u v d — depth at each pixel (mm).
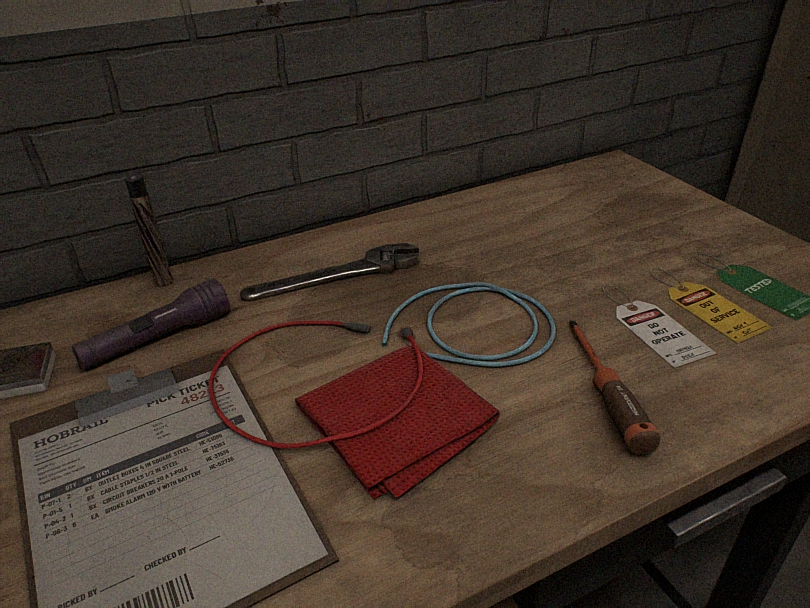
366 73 928
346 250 955
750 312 812
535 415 680
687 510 692
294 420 683
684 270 890
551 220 1011
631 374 727
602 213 1025
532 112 1099
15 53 729
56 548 563
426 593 526
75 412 697
